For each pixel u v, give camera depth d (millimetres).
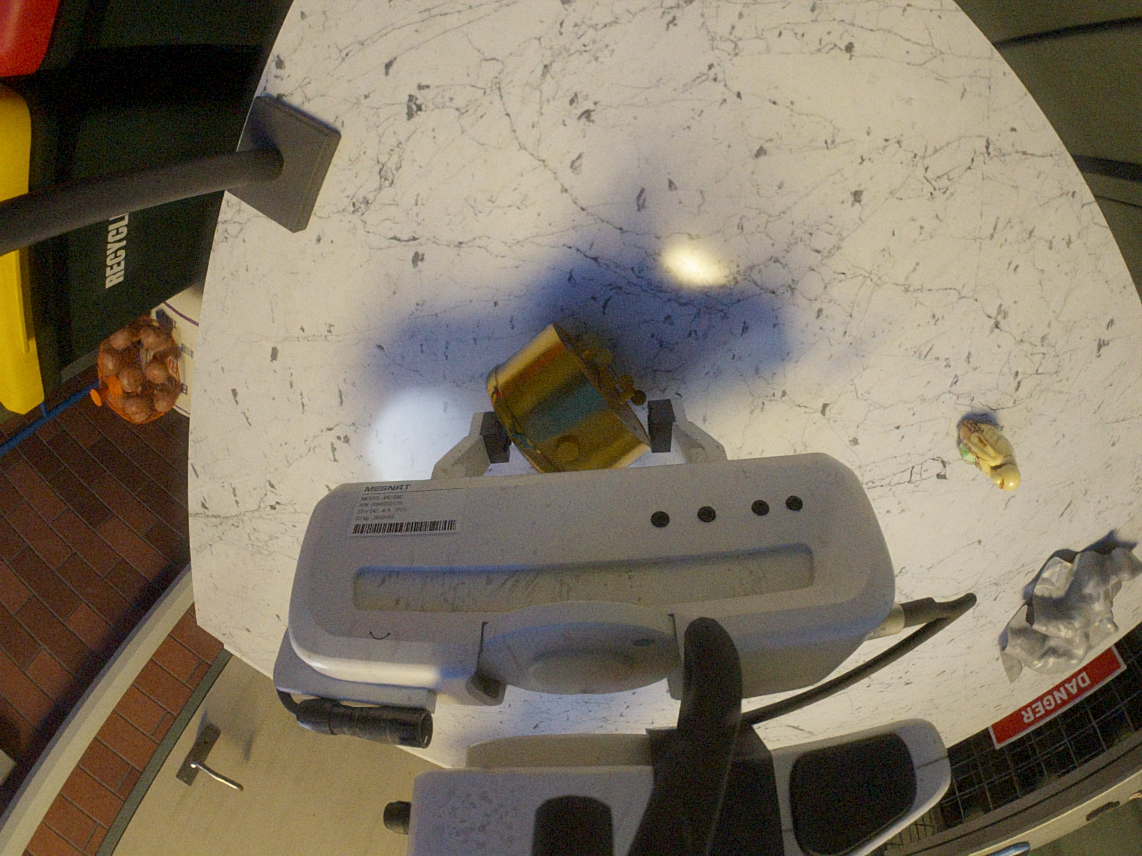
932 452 246
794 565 132
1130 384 189
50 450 926
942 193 175
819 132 175
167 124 480
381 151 209
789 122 176
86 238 446
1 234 75
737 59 166
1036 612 267
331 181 220
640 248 219
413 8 169
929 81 149
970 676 362
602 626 111
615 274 228
